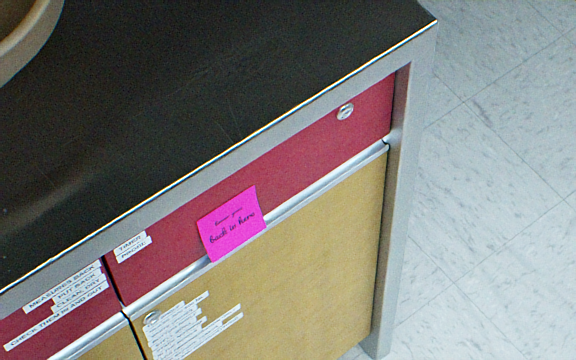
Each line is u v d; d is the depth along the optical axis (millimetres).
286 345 1522
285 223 1212
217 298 1232
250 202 1108
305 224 1254
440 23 2236
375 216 1396
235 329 1340
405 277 1953
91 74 975
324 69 1016
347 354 1867
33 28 841
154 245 1034
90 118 954
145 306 1119
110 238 925
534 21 2276
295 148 1094
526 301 1968
